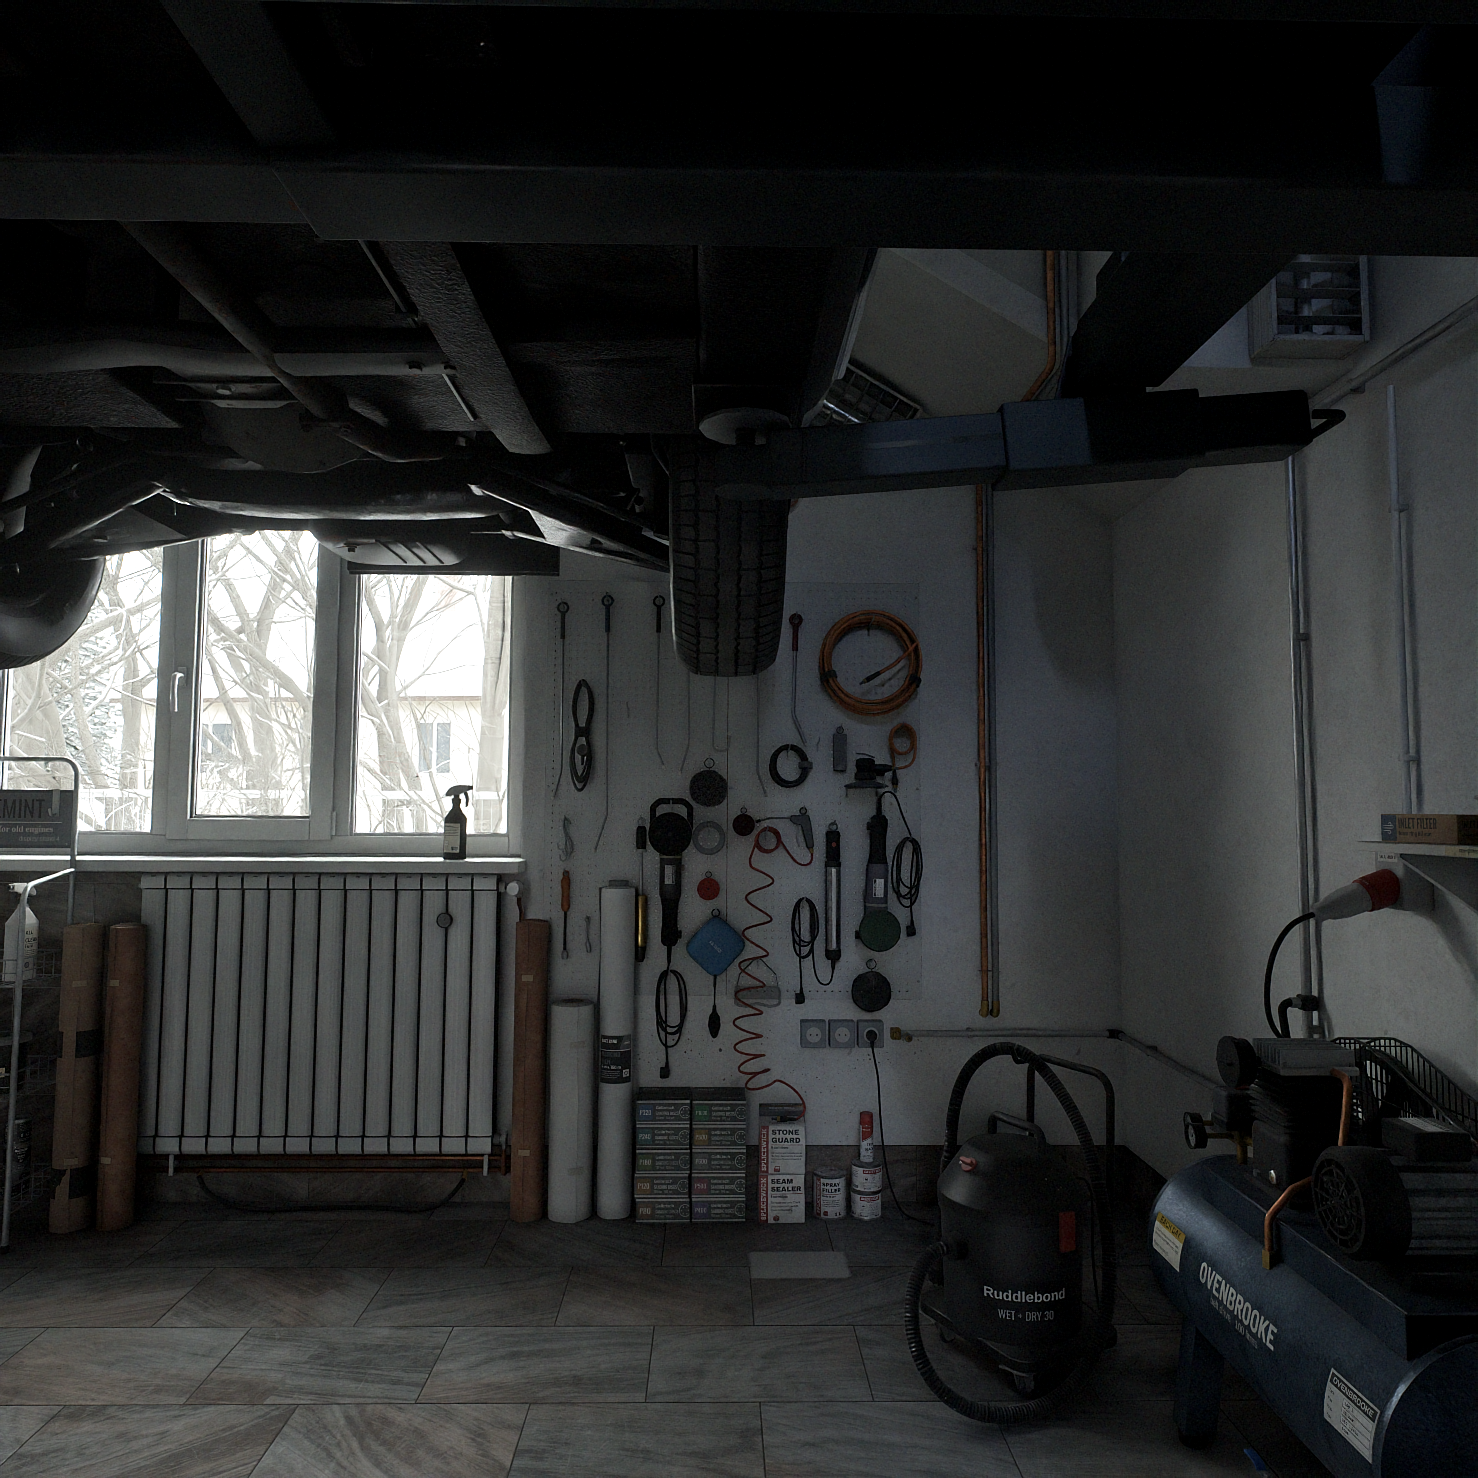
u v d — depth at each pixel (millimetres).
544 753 3606
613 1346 2556
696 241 771
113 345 1213
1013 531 3691
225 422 1654
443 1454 2125
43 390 1436
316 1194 3479
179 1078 3386
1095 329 1330
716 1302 2787
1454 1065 1972
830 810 3589
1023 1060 2702
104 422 1556
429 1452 2132
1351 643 2301
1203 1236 2113
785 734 3604
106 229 1141
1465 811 1948
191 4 562
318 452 1698
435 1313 2717
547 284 1122
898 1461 2111
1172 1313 2741
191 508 2653
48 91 694
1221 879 2883
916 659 3631
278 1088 3385
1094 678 3659
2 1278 2904
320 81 643
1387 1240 1625
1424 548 2066
